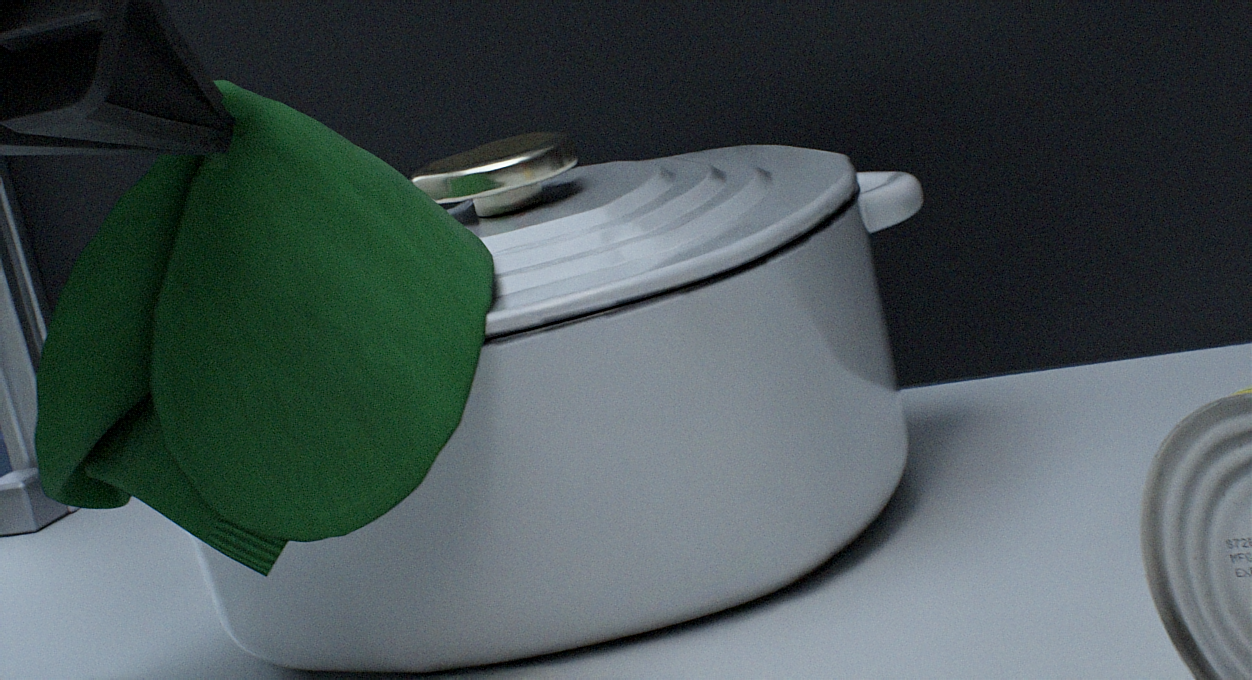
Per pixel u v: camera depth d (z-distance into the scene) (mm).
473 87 1131
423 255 878
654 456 879
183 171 887
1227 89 1025
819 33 1075
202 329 882
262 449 876
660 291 872
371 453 868
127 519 1192
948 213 1073
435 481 883
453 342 867
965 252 1075
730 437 883
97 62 798
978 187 1067
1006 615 843
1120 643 802
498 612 889
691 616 897
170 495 880
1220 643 707
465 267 882
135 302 887
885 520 953
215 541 878
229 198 884
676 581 887
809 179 945
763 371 886
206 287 883
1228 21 1019
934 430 1035
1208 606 707
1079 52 1041
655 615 892
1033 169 1057
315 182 879
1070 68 1044
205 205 882
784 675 841
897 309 1090
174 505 879
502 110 1129
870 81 1072
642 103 1107
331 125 1158
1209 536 700
